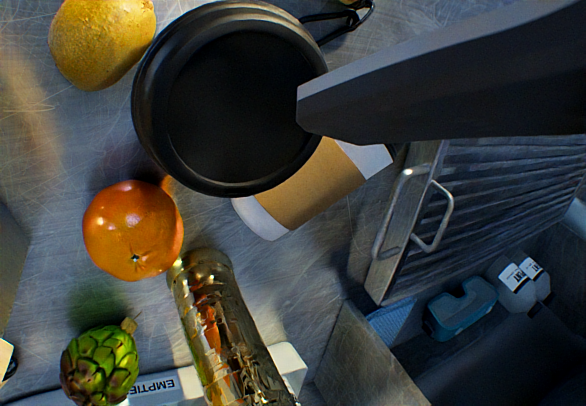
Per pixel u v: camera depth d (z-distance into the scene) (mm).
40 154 161
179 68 79
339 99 53
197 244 250
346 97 52
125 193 169
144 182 184
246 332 199
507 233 502
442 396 496
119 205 164
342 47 209
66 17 106
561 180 559
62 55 112
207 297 215
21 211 171
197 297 216
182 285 229
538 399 484
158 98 81
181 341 307
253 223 203
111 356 217
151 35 129
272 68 92
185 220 234
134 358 237
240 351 183
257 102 96
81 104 159
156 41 82
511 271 551
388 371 316
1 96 134
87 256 213
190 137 93
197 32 76
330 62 213
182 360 326
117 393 212
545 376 525
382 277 345
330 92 55
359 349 364
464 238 376
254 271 293
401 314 469
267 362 186
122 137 182
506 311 657
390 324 472
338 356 412
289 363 351
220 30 78
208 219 242
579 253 587
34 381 253
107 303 243
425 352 562
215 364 177
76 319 237
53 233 191
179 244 192
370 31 210
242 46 85
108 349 218
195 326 201
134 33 118
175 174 94
